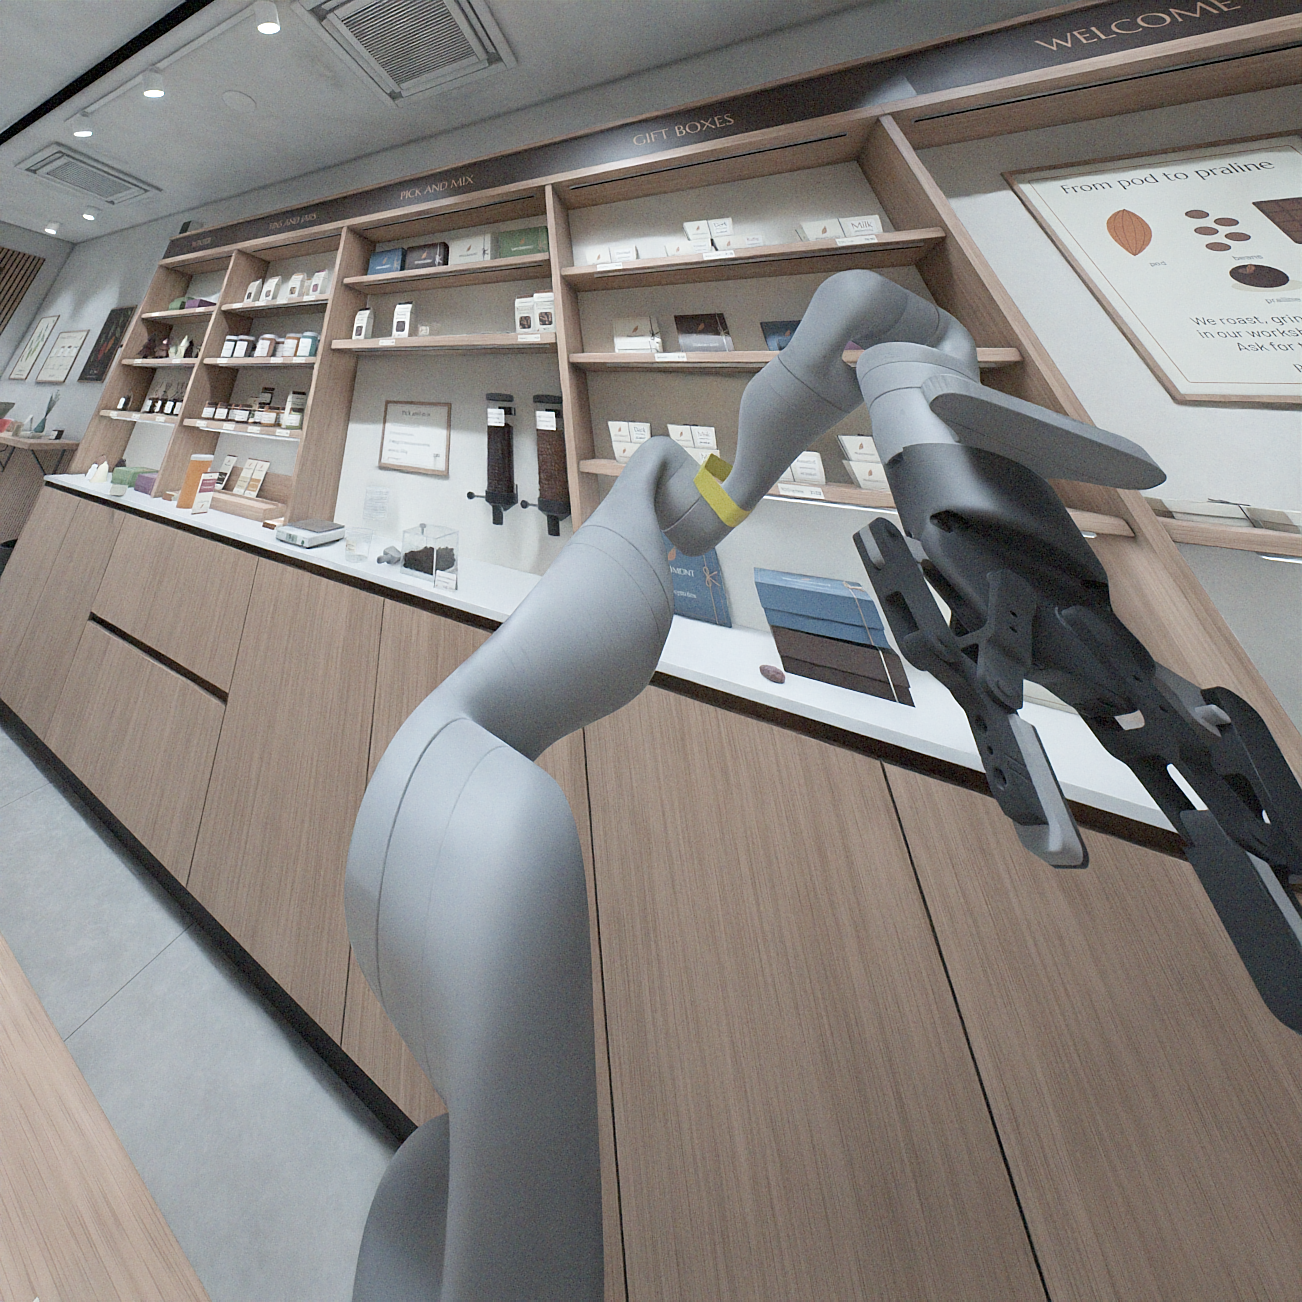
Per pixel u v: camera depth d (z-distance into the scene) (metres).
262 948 1.038
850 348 1.253
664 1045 0.724
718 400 1.389
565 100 2.364
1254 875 0.152
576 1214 0.151
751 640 1.053
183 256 3.112
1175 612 0.754
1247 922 0.151
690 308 1.556
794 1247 0.605
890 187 1.335
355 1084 0.904
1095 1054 0.571
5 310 4.607
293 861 1.087
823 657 0.899
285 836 1.120
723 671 0.901
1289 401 0.900
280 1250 0.726
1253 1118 0.516
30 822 1.415
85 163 3.407
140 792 1.361
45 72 2.500
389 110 2.602
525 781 0.203
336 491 1.900
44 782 1.564
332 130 2.824
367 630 1.255
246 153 3.152
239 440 2.355
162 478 2.153
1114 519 0.811
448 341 1.730
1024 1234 0.544
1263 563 0.842
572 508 1.225
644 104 2.092
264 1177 0.794
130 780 1.395
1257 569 0.842
